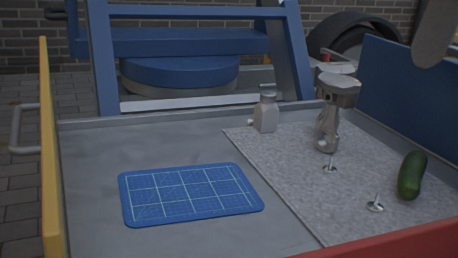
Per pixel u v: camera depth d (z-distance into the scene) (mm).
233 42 1411
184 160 873
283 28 1283
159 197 737
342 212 735
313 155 930
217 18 1184
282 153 927
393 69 1078
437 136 972
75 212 685
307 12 3520
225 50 1412
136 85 1288
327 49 2320
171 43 1329
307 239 667
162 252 614
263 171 847
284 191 784
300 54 1240
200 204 727
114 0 2893
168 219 682
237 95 1264
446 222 460
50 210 329
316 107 1219
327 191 796
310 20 3562
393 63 1076
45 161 397
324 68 949
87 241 623
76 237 629
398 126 1080
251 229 679
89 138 932
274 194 780
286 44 1275
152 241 634
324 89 861
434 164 944
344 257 407
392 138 1060
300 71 1228
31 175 1710
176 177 803
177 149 916
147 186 767
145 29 1422
